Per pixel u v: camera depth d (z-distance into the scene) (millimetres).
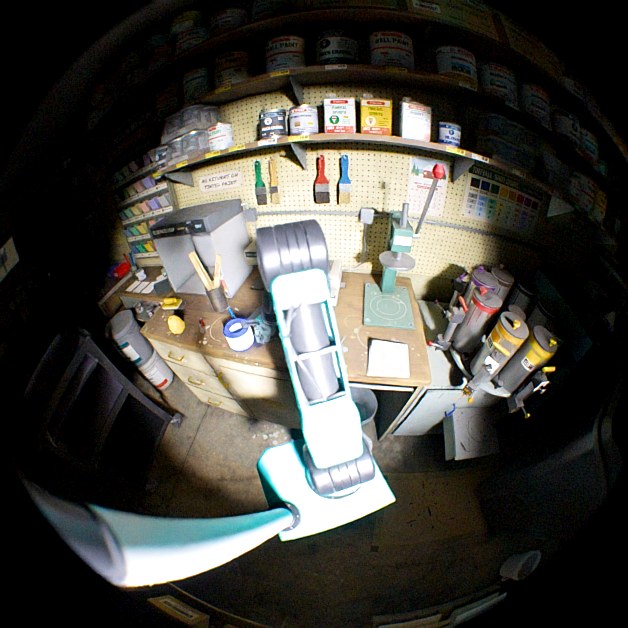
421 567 460
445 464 1028
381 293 1004
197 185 968
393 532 727
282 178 906
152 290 1155
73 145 605
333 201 945
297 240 271
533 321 641
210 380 1015
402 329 837
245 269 1153
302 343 292
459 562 388
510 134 393
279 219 1053
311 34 370
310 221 288
